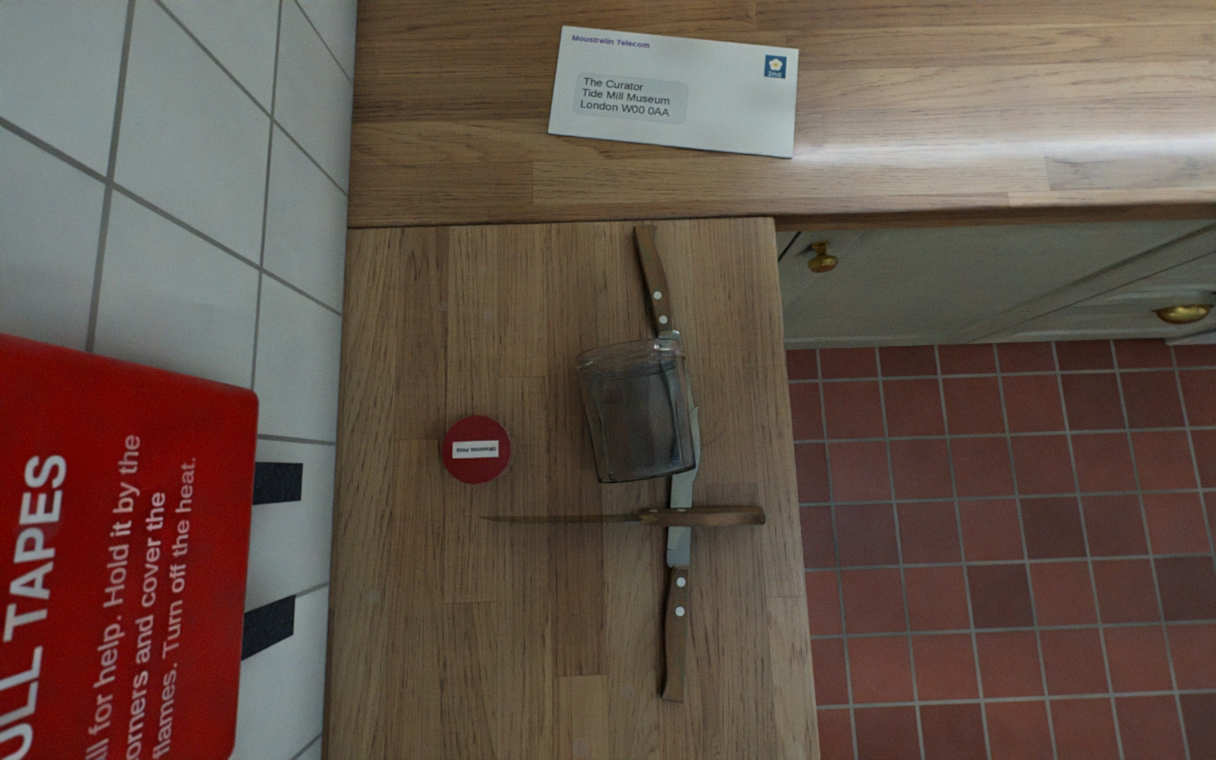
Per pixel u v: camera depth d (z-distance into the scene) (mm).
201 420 244
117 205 254
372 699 415
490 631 424
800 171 488
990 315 1036
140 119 268
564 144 491
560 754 410
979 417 1372
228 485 260
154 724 215
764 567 433
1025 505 1338
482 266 471
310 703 396
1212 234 664
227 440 260
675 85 499
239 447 269
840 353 1395
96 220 243
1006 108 500
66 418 184
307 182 416
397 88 498
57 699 178
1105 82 506
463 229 477
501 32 508
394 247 473
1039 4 518
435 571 431
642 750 411
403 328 462
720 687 419
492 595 428
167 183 283
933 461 1353
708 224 479
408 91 498
